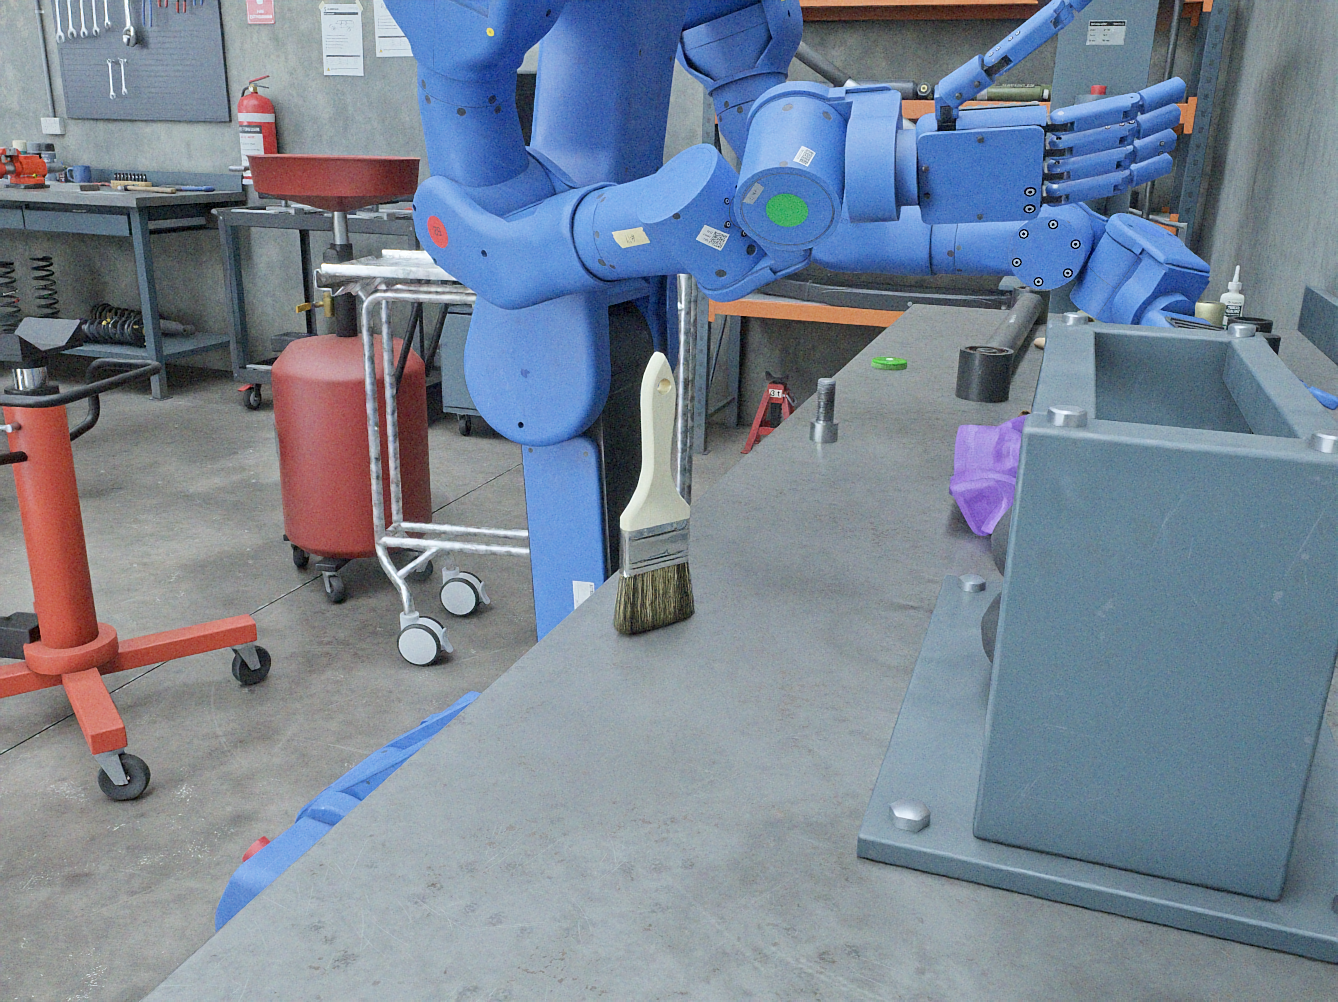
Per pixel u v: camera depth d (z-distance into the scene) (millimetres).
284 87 5226
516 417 1154
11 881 1871
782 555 865
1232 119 3621
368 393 2579
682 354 2443
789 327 4747
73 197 4929
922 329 1923
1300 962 445
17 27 5634
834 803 544
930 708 612
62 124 5698
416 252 2702
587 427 1157
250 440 4524
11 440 2125
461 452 4428
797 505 984
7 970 1675
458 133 982
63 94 5657
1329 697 661
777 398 4479
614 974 429
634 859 498
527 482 1236
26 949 1718
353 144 5190
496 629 2862
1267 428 504
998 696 474
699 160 835
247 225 4717
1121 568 442
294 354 2886
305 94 5199
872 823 508
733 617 751
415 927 452
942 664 664
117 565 3215
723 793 550
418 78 976
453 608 2923
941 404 1376
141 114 5510
